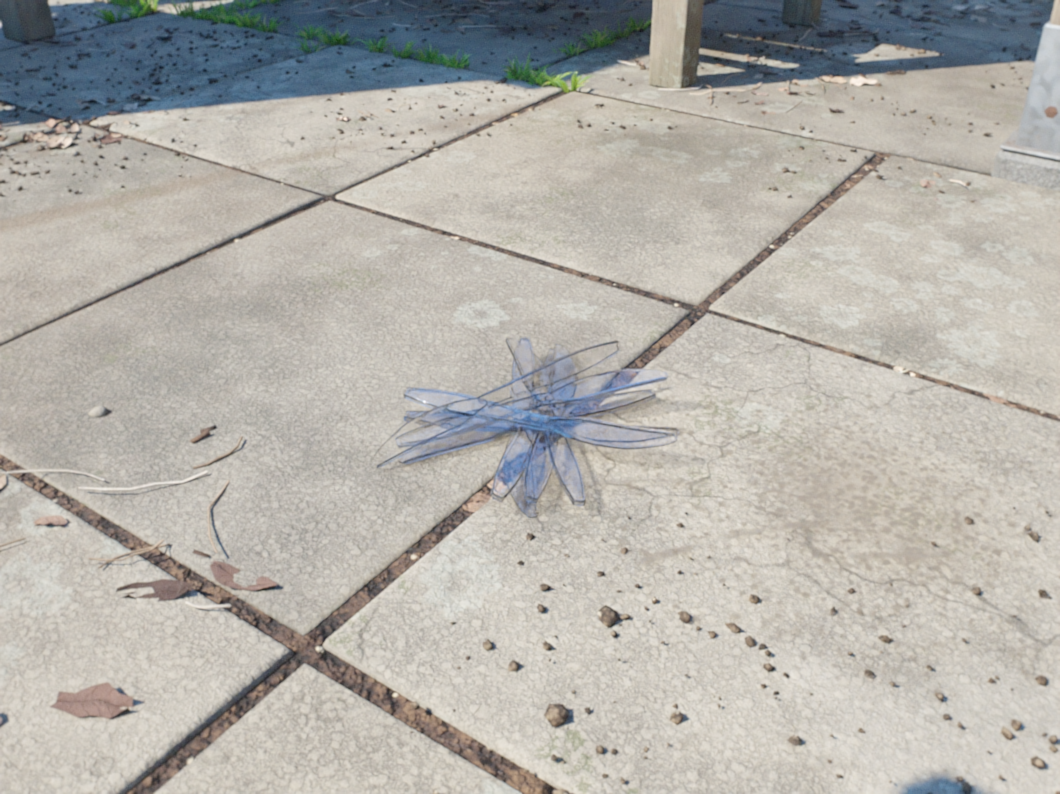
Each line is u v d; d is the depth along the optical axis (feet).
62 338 2.671
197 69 4.825
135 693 1.676
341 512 2.072
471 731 1.626
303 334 2.683
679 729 1.616
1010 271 2.985
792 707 1.652
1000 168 3.597
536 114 4.218
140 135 4.040
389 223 3.287
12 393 2.448
